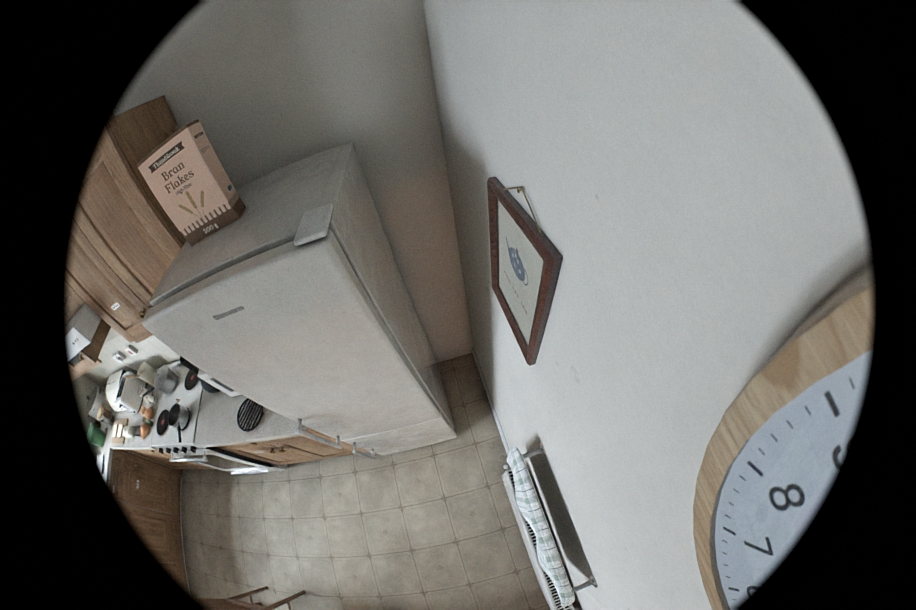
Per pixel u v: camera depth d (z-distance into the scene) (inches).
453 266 53.28
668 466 7.11
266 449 45.30
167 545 29.62
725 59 2.29
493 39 10.20
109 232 13.09
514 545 48.51
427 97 28.60
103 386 38.29
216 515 48.28
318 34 18.36
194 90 15.81
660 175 5.35
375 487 59.45
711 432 5.20
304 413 31.95
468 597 40.58
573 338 13.17
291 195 20.47
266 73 19.30
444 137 31.74
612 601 12.07
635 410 8.91
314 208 17.80
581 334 12.20
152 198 15.26
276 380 24.19
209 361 18.80
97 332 23.54
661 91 4.16
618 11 3.74
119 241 14.65
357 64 22.85
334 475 61.32
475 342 69.94
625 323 8.63
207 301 14.39
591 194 8.47
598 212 8.43
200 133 13.45
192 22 9.04
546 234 13.00
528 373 24.13
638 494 9.12
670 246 5.81
